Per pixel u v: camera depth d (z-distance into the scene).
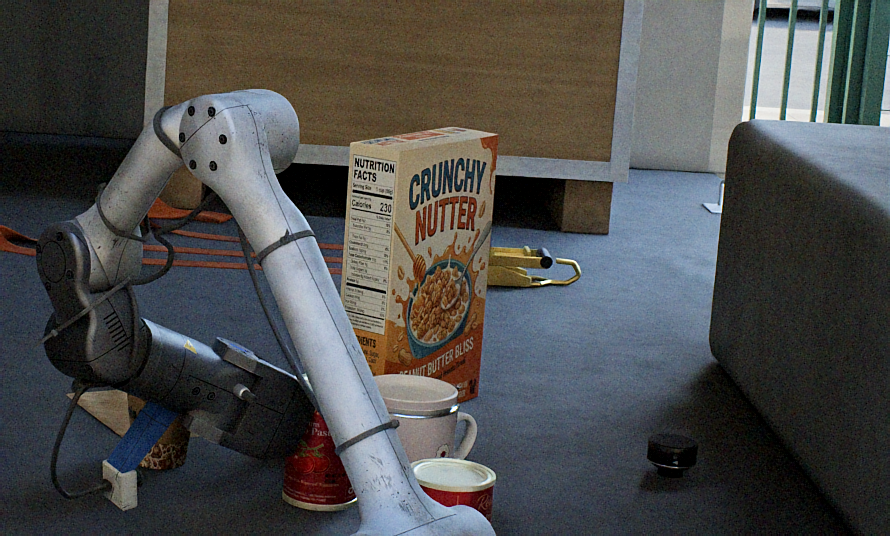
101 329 1.616
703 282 2.898
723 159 3.899
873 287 1.769
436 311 2.129
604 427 2.140
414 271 2.080
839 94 7.142
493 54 3.170
